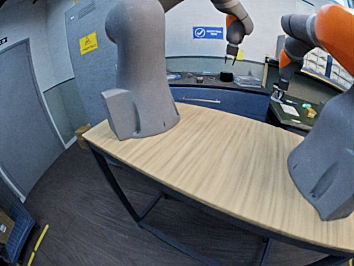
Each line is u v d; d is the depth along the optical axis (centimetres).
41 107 138.2
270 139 40.1
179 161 34.9
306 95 93.6
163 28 27.5
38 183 143.6
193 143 39.9
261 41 79.9
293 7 43.7
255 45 84.2
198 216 115.7
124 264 84.2
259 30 73.7
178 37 96.4
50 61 124.4
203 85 77.4
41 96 131.7
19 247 55.7
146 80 35.5
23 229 73.1
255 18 67.3
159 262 87.1
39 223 98.1
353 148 12.6
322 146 19.8
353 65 7.1
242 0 58.7
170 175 31.7
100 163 57.5
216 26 82.6
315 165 21.5
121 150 39.4
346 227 14.3
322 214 18.4
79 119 193.7
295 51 41.5
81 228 104.0
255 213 23.3
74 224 106.1
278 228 20.1
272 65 90.3
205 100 77.4
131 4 19.1
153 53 30.8
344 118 13.6
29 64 89.9
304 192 23.6
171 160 35.3
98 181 148.6
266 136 41.3
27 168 126.8
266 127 45.5
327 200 18.1
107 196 133.3
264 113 75.5
